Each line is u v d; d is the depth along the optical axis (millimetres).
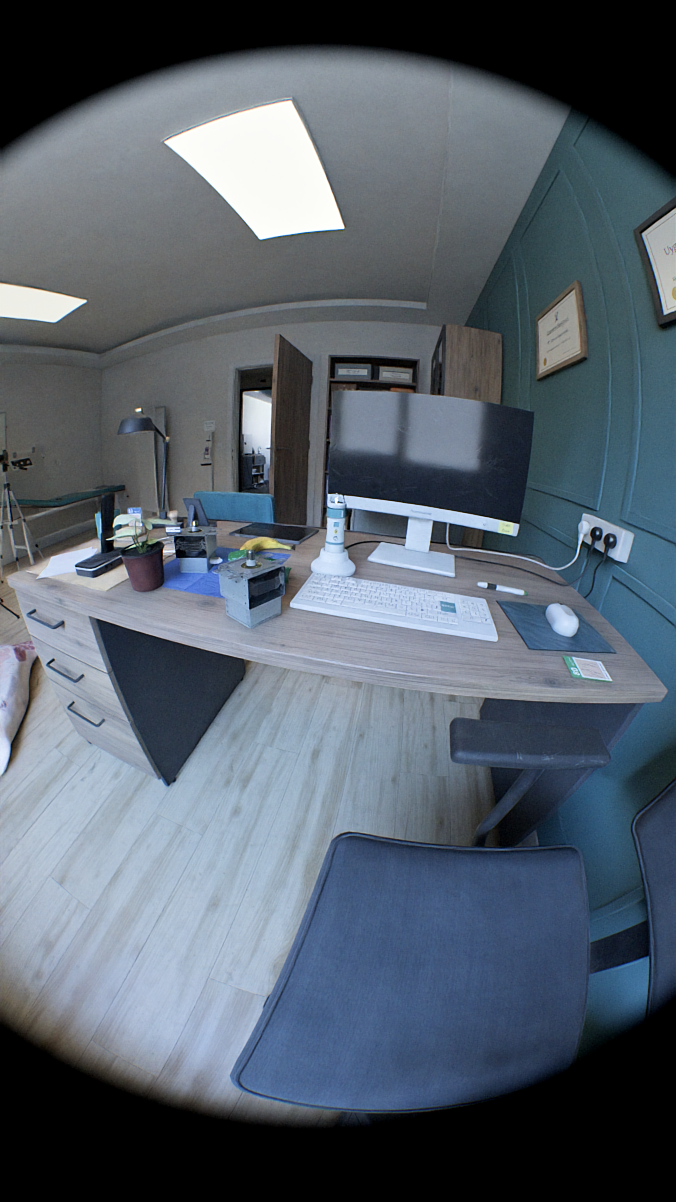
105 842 605
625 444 509
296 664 442
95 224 626
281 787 930
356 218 1032
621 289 291
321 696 1369
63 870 453
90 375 3185
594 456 669
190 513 1007
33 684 1145
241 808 837
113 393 3491
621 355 421
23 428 2441
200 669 1049
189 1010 189
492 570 810
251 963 369
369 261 1568
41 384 2446
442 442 711
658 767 294
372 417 753
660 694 313
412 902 264
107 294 1561
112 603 534
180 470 3771
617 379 474
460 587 686
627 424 483
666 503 384
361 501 856
